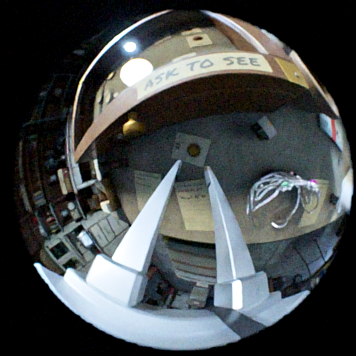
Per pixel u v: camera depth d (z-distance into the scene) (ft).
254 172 0.463
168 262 5.730
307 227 0.325
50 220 1.424
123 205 1.009
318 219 0.250
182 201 0.679
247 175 0.483
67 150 1.987
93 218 3.553
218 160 0.523
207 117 0.472
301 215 0.357
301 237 1.897
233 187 0.532
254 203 0.505
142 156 0.703
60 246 1.628
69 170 2.266
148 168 0.713
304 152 0.282
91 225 3.000
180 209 0.713
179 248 2.028
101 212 4.184
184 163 0.601
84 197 4.179
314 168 0.256
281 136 0.339
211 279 2.146
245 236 0.582
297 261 1.949
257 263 3.164
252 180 0.479
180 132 0.552
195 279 2.408
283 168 0.381
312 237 1.473
